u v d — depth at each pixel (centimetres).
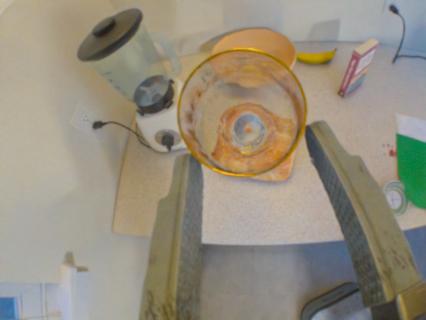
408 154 40.9
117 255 54.8
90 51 26.9
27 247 26.9
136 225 52.3
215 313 111.7
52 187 36.0
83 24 42.1
